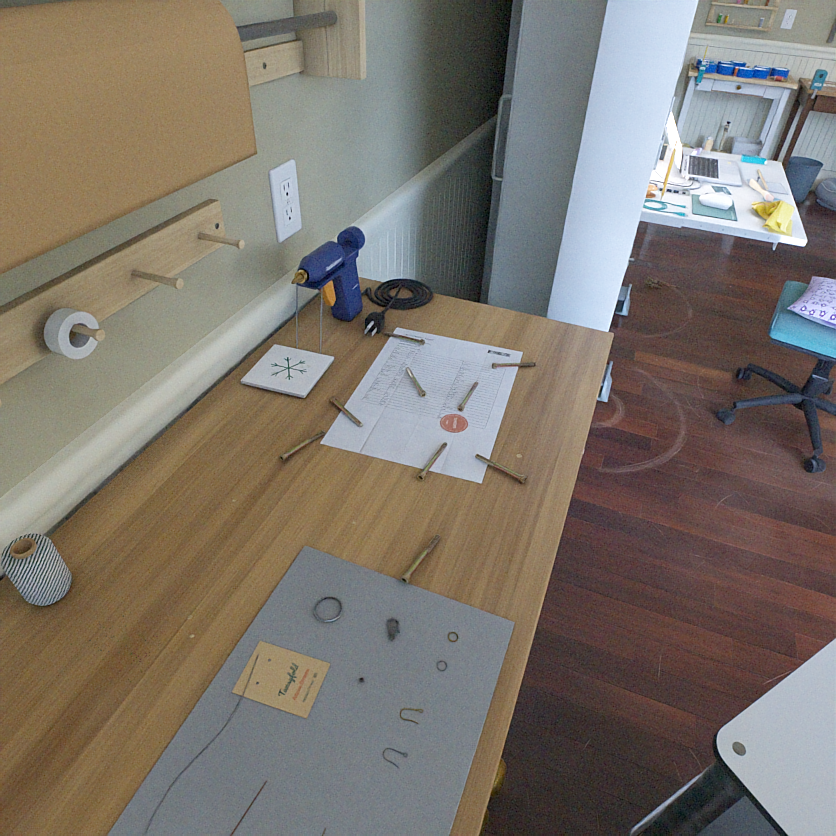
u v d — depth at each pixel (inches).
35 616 21.16
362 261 48.91
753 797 18.21
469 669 20.14
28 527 23.83
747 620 61.26
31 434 23.40
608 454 80.60
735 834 20.40
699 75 153.19
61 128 16.69
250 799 16.85
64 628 20.84
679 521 71.63
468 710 19.06
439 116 56.33
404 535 24.65
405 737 18.35
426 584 22.83
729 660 57.73
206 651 20.40
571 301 42.19
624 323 108.25
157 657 20.16
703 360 99.54
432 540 24.18
